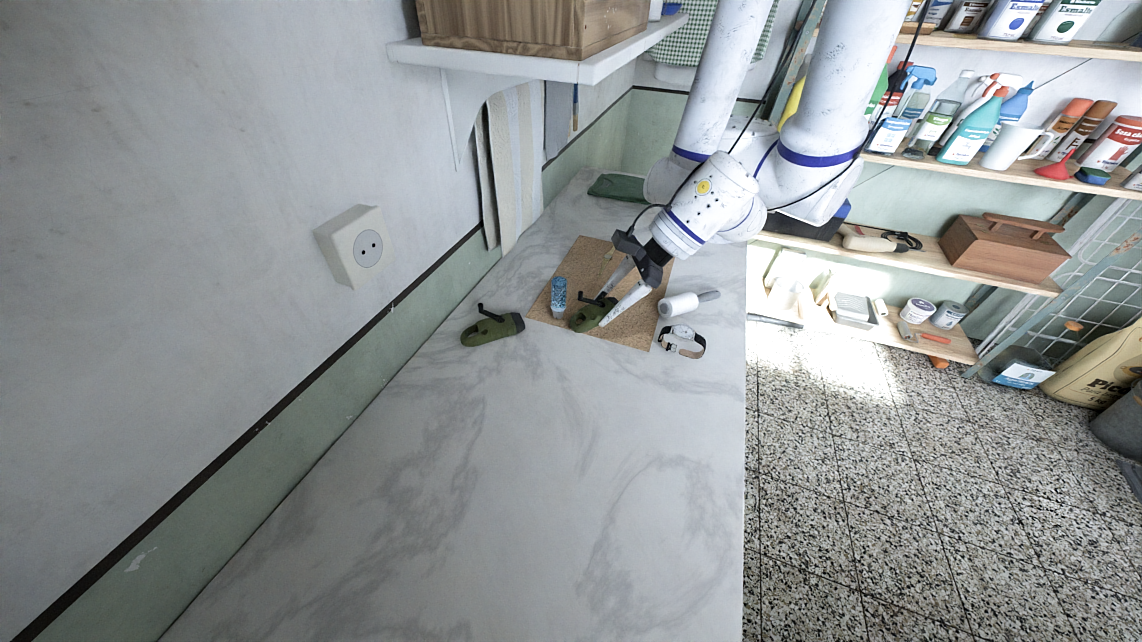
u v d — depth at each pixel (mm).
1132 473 1532
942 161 1425
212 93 332
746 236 750
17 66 237
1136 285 1593
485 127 703
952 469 1529
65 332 287
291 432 508
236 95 349
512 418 626
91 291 294
